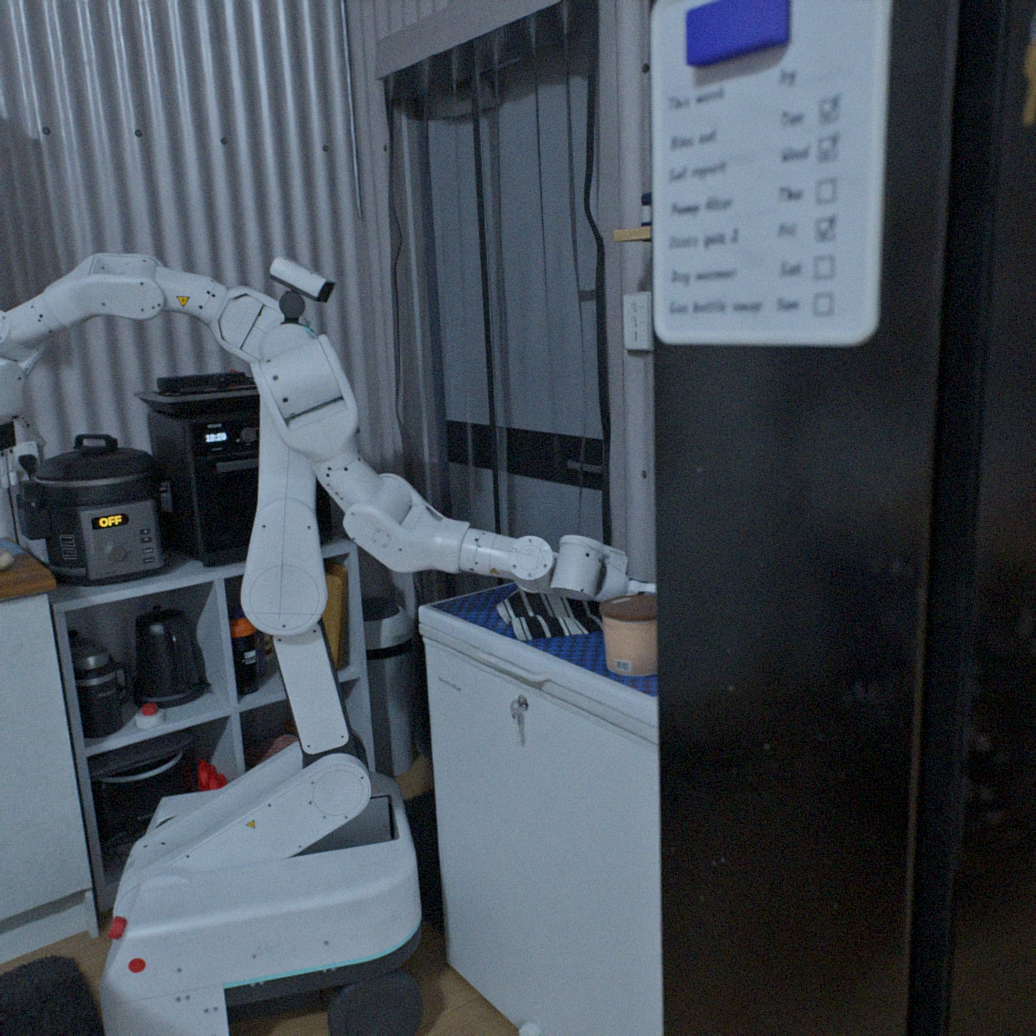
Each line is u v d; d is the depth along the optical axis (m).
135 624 2.562
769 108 0.962
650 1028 1.599
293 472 1.825
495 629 1.812
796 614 1.050
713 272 1.051
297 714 1.924
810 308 0.962
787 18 0.921
